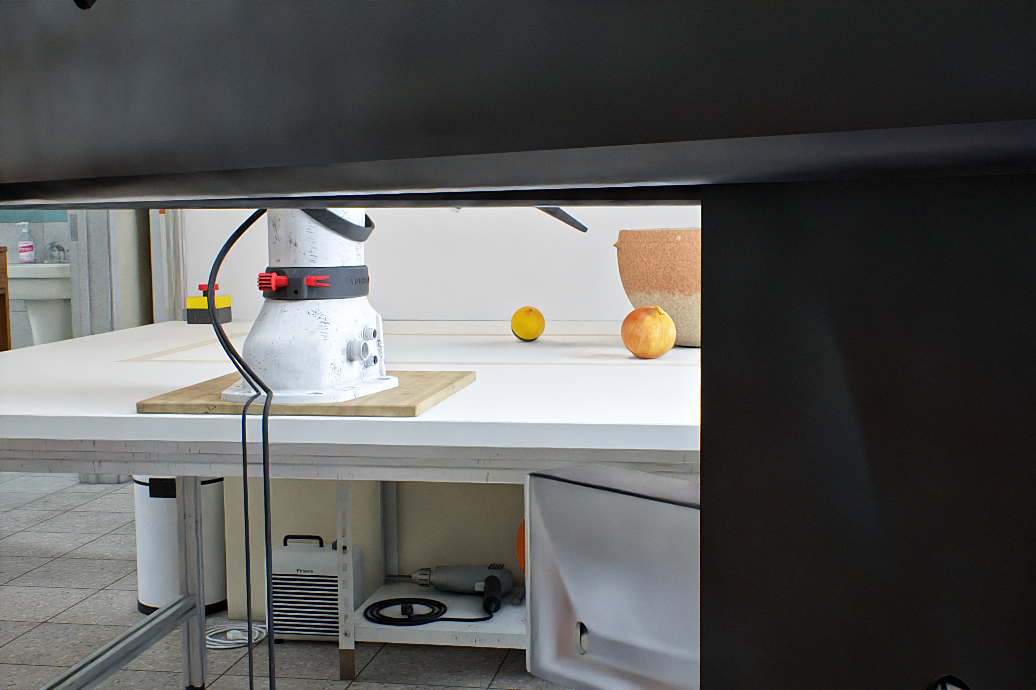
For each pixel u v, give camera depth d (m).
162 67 0.140
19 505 4.724
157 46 0.141
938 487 0.132
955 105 0.074
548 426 1.347
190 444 1.424
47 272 5.514
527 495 0.180
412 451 1.384
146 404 1.430
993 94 0.072
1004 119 0.073
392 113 0.111
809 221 0.141
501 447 1.359
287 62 0.123
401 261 2.692
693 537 0.158
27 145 0.168
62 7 0.157
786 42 0.081
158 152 0.143
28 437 1.444
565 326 2.512
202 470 1.425
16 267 5.528
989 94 0.073
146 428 1.420
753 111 0.084
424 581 3.124
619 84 0.092
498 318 2.671
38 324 5.722
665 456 1.340
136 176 0.149
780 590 0.147
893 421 0.135
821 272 0.140
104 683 2.896
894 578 0.136
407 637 2.864
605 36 0.093
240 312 2.760
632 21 0.091
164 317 5.179
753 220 0.146
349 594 2.875
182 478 2.767
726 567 0.153
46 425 1.439
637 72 0.091
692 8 0.087
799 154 0.085
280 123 0.124
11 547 4.116
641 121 0.092
